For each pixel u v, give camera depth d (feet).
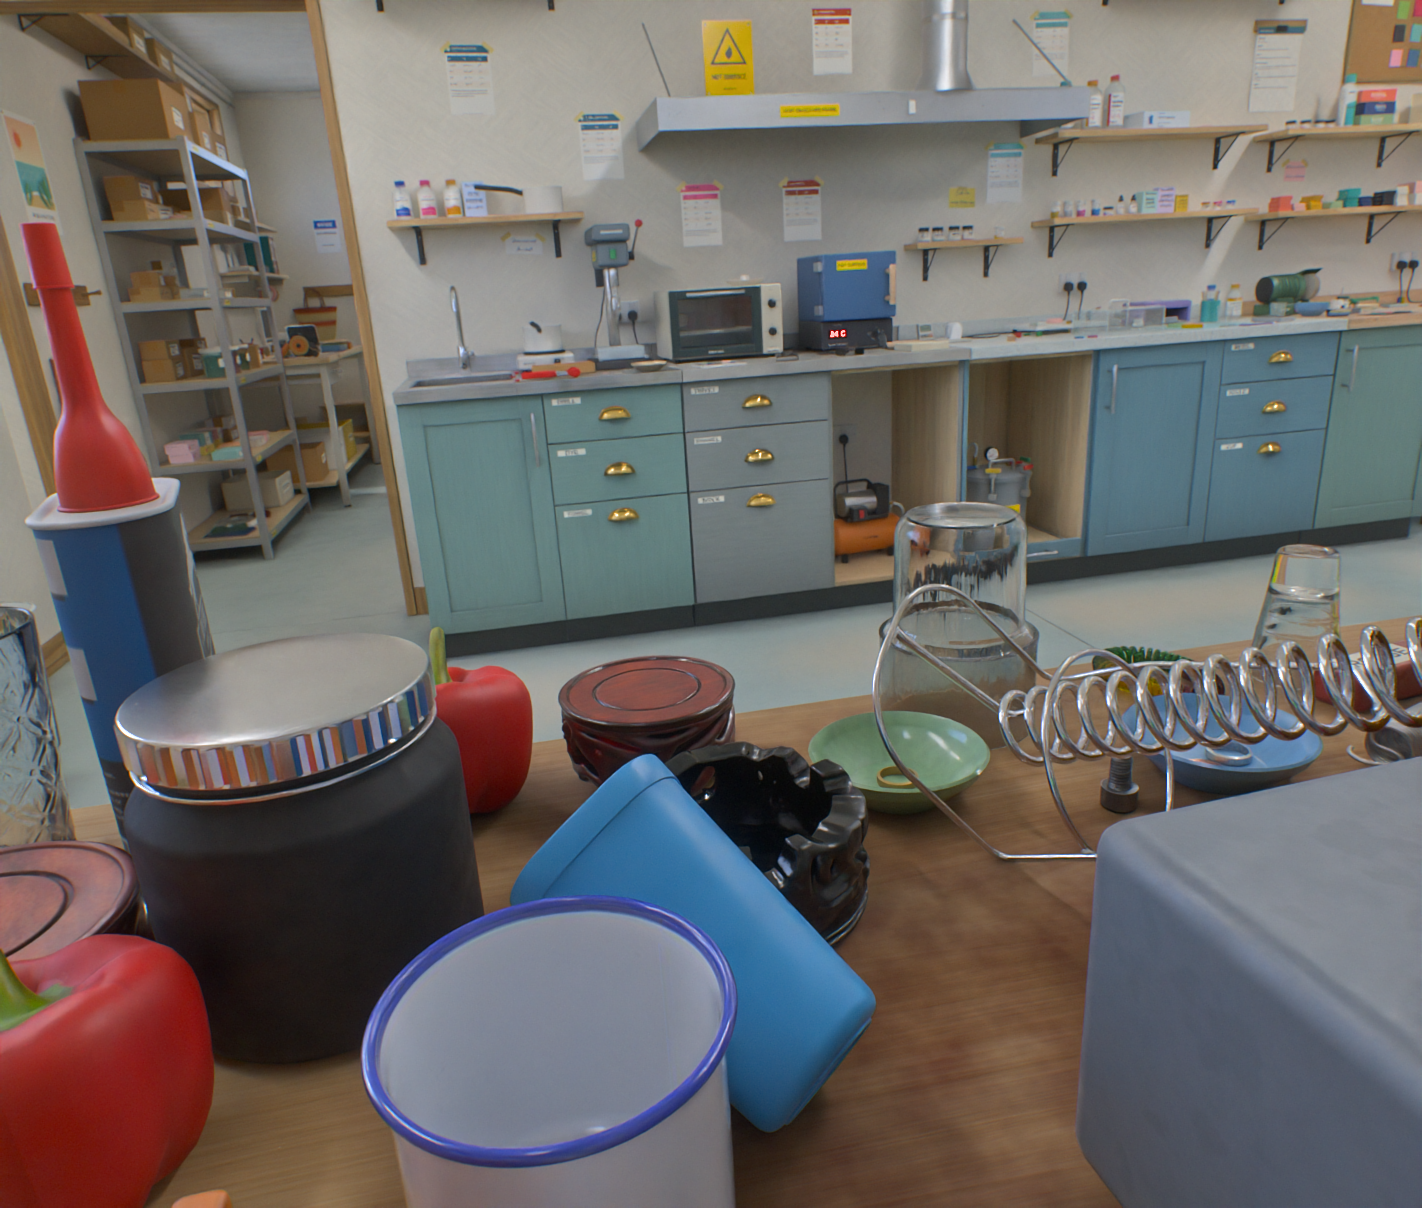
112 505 1.292
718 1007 0.771
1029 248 12.757
